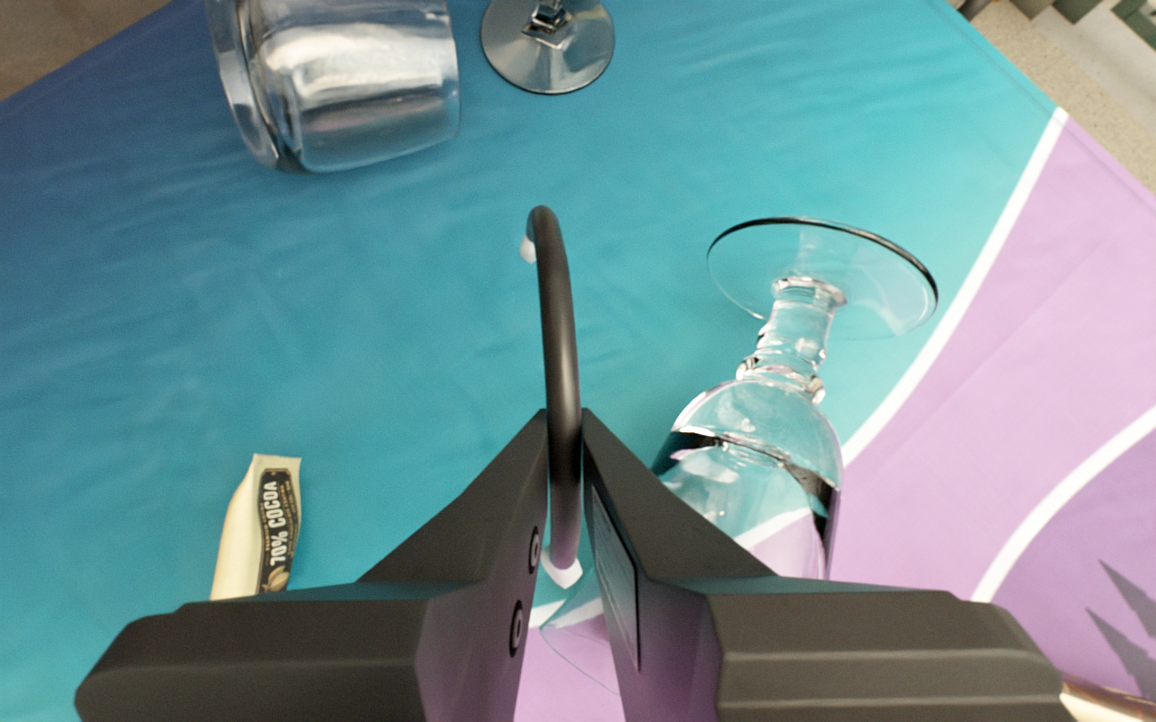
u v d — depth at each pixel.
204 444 0.271
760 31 0.338
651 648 0.071
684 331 0.298
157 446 0.270
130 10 0.307
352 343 0.285
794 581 0.062
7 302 0.279
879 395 0.297
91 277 0.284
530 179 0.310
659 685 0.069
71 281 0.283
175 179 0.297
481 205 0.305
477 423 0.281
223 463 0.270
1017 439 0.297
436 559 0.075
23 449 0.266
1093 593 0.283
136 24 0.314
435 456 0.277
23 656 0.249
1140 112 1.428
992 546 0.285
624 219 0.308
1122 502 0.294
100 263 0.286
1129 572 0.287
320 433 0.276
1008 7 1.468
